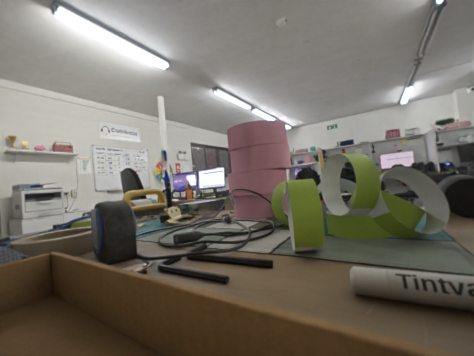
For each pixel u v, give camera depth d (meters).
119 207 0.256
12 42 2.255
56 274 0.160
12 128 2.947
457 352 0.086
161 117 3.821
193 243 0.266
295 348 0.060
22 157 3.002
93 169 3.744
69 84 3.179
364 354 0.051
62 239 0.282
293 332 0.060
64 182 3.377
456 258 0.169
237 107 4.798
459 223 0.268
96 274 0.125
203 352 0.079
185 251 0.261
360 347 0.051
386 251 0.197
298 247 0.199
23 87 3.052
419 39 2.892
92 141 3.776
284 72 3.434
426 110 5.458
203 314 0.079
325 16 2.311
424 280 0.115
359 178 0.217
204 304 0.078
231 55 2.848
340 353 0.054
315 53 2.987
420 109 5.520
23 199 2.573
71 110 3.555
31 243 0.271
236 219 0.433
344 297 0.131
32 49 2.386
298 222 0.189
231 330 0.072
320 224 0.186
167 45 2.532
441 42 3.013
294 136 7.285
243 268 0.191
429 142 3.653
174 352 0.088
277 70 3.350
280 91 4.155
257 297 0.141
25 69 2.727
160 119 3.836
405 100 5.229
